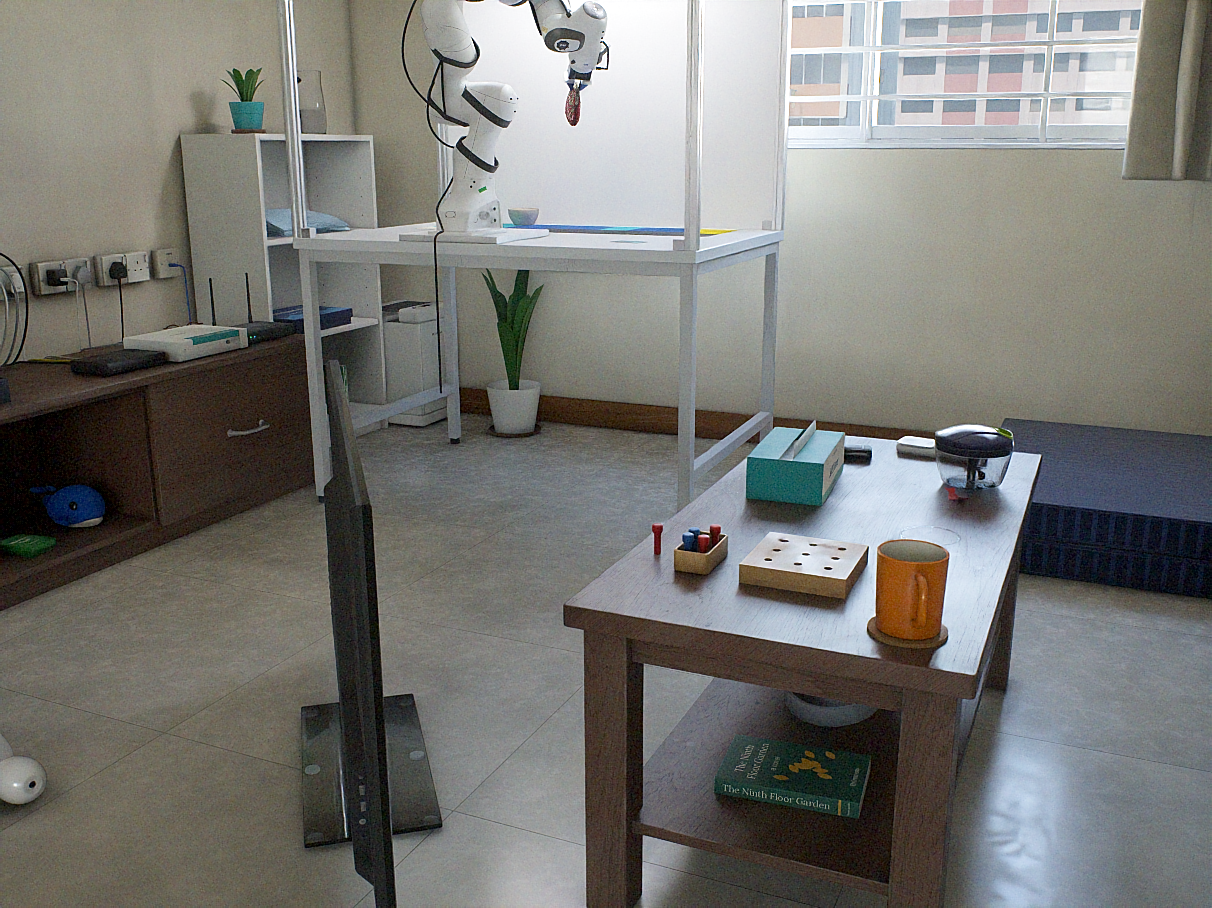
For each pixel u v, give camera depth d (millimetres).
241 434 3092
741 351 3920
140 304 3471
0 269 2732
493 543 2966
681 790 1564
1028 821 1730
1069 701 2107
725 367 3958
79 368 2811
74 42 3152
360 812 1478
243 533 3045
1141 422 3448
